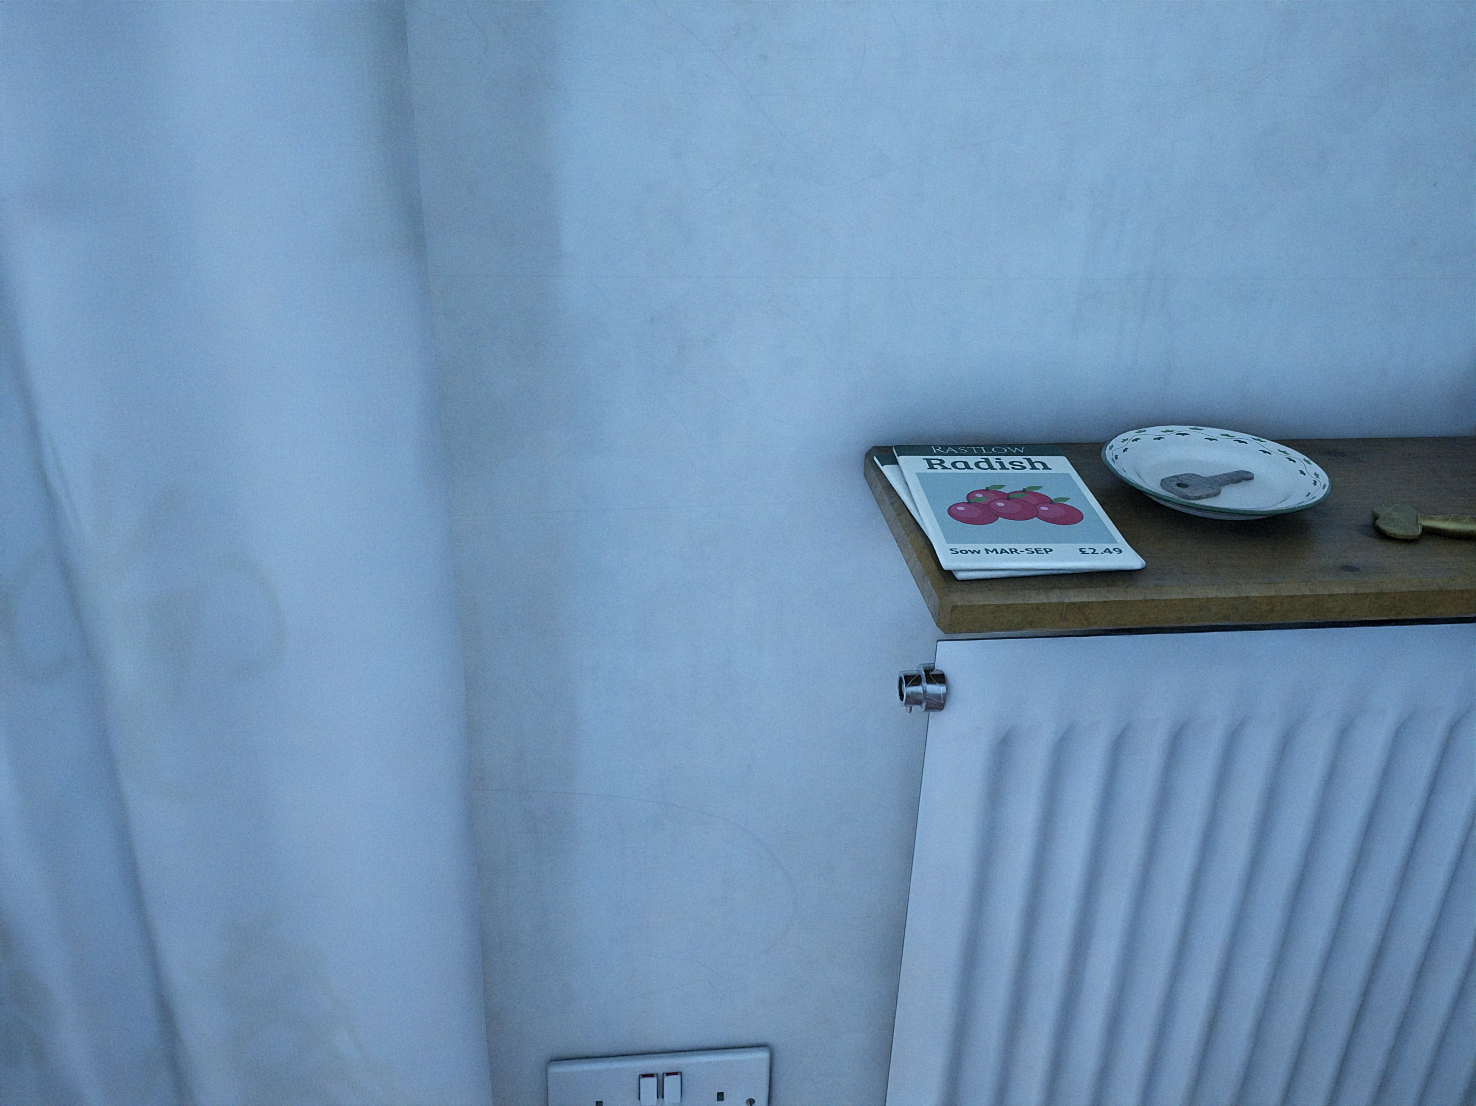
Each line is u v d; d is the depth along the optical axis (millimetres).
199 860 669
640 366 653
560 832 776
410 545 575
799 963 845
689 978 840
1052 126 623
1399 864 759
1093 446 690
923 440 689
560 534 690
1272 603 560
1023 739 695
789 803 786
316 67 476
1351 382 702
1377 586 564
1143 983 786
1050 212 642
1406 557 585
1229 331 681
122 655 611
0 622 586
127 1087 733
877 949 847
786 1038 874
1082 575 560
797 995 857
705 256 632
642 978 835
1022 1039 800
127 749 650
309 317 517
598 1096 865
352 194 501
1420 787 734
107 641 614
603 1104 869
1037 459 652
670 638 726
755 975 845
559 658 723
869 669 750
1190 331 679
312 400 535
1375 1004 821
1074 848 727
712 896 812
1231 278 668
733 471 685
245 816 670
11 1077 721
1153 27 608
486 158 601
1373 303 683
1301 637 686
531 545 691
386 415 545
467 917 679
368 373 534
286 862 692
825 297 648
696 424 671
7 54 481
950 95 611
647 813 777
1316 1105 846
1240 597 556
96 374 541
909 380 673
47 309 529
